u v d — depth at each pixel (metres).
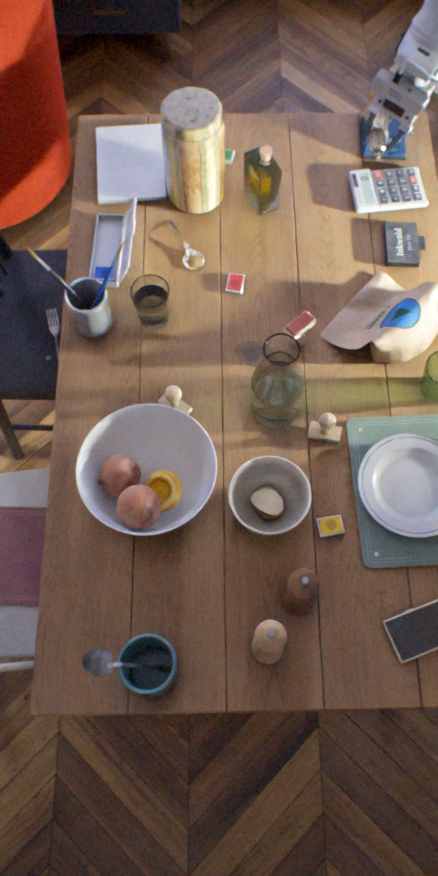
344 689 1.245
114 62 2.836
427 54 1.174
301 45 2.875
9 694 1.956
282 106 2.756
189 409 1.424
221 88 2.787
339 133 1.715
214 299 1.540
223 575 1.319
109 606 1.297
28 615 1.582
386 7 2.959
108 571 1.320
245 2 2.966
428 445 1.391
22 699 1.952
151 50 2.861
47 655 1.265
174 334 1.508
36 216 2.555
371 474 1.370
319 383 1.466
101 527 1.351
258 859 1.812
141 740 1.914
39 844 1.823
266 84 2.796
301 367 1.480
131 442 1.380
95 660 1.131
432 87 1.264
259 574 1.319
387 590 1.310
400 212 1.628
